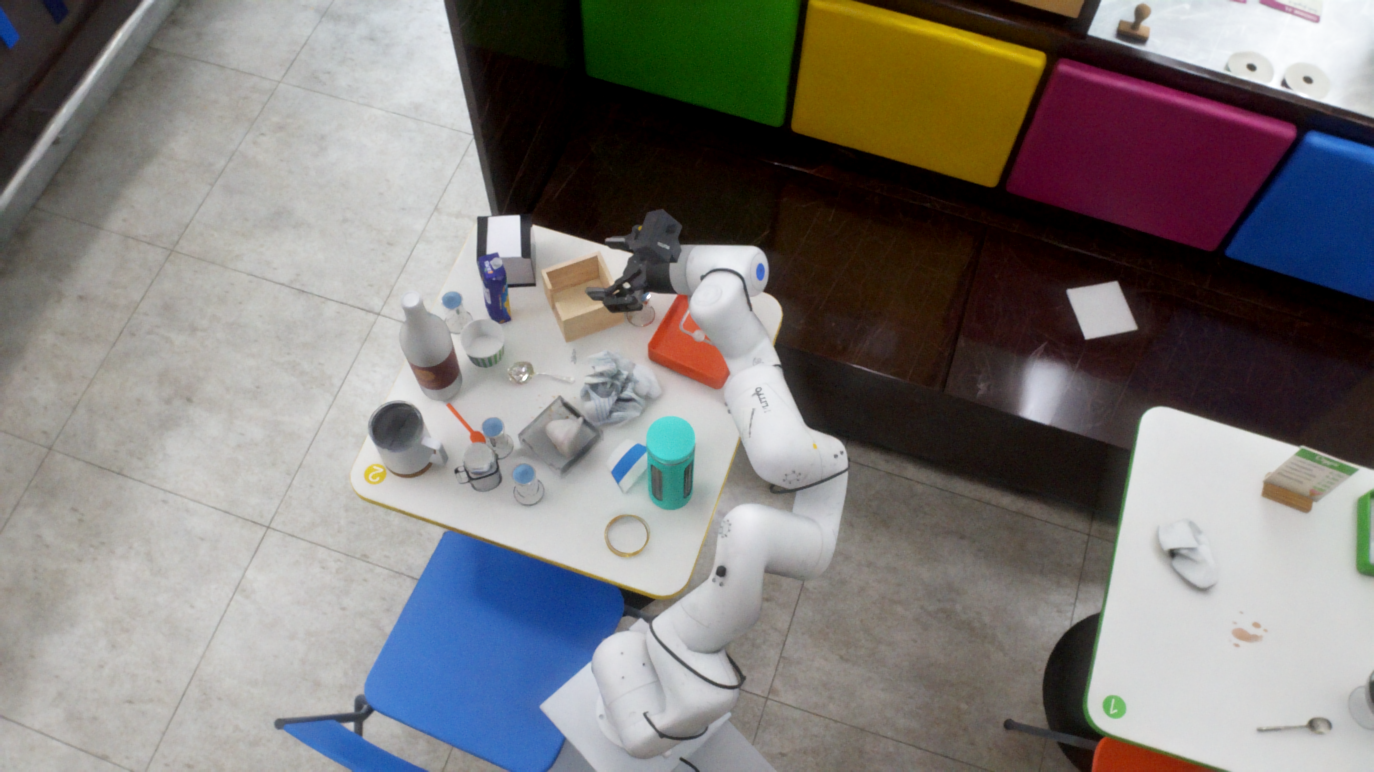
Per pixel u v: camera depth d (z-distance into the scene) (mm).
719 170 2670
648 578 1921
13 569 2660
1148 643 1890
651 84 2587
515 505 1971
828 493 1579
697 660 1550
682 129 2720
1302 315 2540
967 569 2718
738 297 1682
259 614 2632
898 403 2571
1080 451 2495
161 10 3374
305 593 2656
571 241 2204
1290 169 2189
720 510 2769
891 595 2687
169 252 3049
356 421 2848
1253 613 1915
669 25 2406
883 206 2637
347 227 3094
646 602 2651
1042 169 2418
